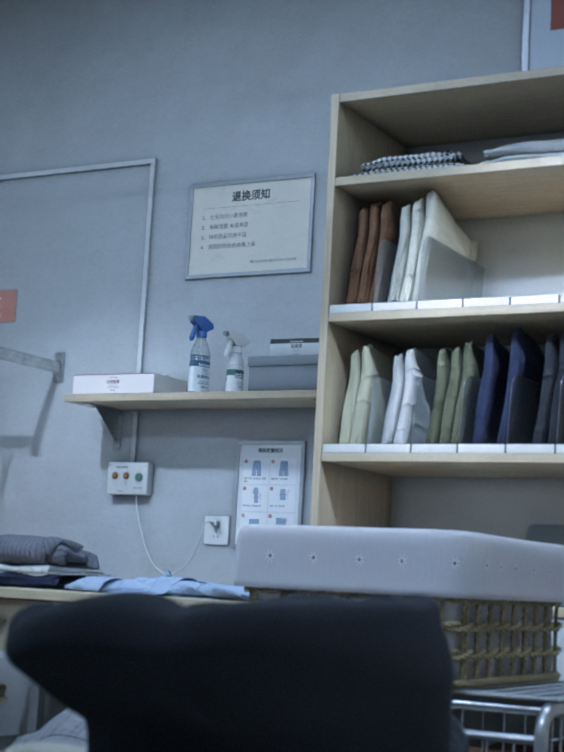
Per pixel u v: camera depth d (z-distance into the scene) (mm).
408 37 4402
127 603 636
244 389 4494
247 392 4241
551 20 4181
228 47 4711
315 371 4164
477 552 1728
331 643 611
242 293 4548
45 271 4932
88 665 642
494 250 4159
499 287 4135
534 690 1781
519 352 3680
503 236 4152
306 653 605
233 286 4568
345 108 3993
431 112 4006
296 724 624
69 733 1672
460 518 4089
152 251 4735
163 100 4803
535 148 3741
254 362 4260
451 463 3692
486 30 4282
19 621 677
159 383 4443
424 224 3878
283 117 4572
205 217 4651
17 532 4826
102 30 4969
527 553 1889
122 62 4908
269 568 1815
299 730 626
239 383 4365
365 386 3868
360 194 4001
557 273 4060
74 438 4772
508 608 1891
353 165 4028
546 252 4084
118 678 639
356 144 4047
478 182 3824
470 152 4240
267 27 4650
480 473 3941
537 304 3605
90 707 669
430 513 4134
